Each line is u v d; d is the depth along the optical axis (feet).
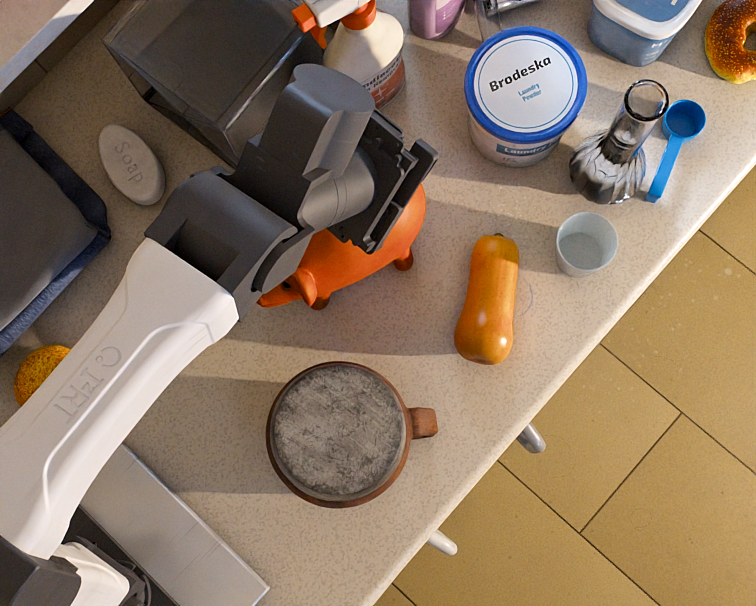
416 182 2.424
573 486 6.051
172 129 3.482
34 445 1.761
